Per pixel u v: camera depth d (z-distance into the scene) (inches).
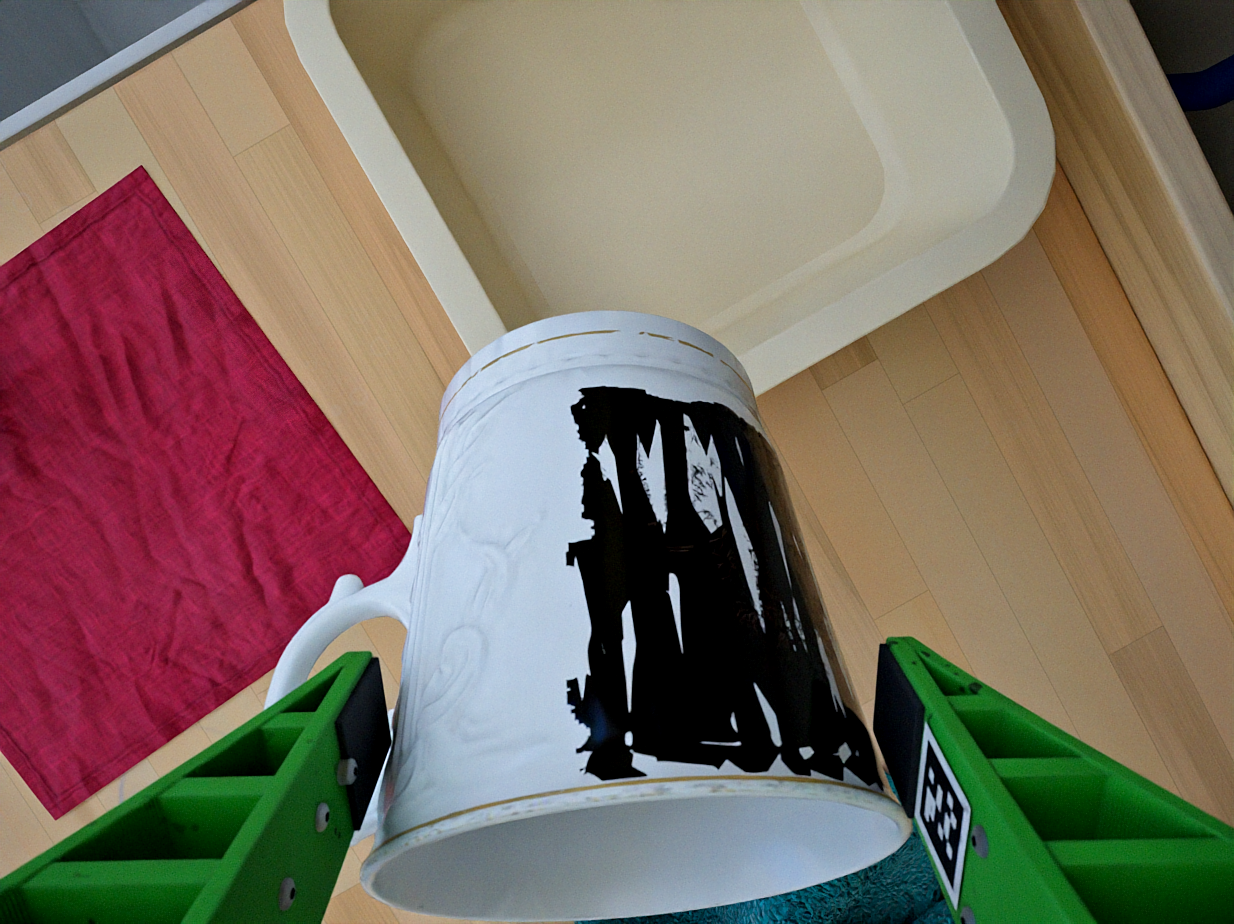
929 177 13.85
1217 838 3.31
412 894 5.56
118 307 14.51
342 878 15.49
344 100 11.69
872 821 5.44
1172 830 3.49
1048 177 12.01
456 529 5.43
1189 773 15.70
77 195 14.37
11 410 14.61
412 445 14.86
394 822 4.45
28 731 15.09
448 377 14.77
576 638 4.50
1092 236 14.84
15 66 21.26
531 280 14.45
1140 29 12.64
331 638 6.32
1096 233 14.90
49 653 14.98
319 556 14.95
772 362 12.13
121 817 3.67
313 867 4.04
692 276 14.53
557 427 5.49
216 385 14.66
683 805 6.74
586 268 14.48
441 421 6.65
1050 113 14.36
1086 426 15.11
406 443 14.85
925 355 14.94
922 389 14.99
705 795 3.93
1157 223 13.39
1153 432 15.15
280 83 14.29
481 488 5.46
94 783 15.17
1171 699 15.57
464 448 5.82
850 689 5.09
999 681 15.47
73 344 14.54
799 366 12.15
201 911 3.13
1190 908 3.28
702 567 4.84
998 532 15.23
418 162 12.21
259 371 14.65
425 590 5.41
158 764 15.23
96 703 15.07
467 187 14.19
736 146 14.37
